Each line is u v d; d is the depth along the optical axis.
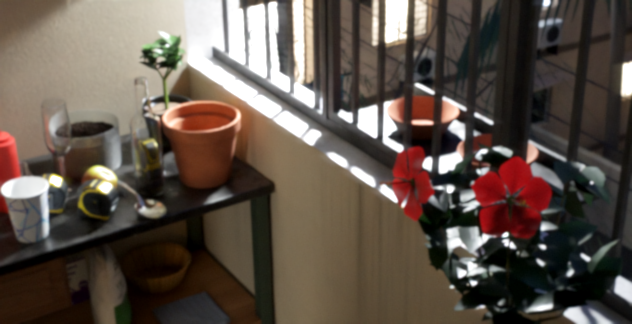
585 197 1.391
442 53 1.703
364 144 1.988
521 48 1.529
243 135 2.306
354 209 1.952
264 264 2.305
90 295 2.244
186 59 2.470
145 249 2.563
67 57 2.292
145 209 2.098
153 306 2.420
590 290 1.305
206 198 2.145
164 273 2.544
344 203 1.980
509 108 1.572
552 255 1.397
